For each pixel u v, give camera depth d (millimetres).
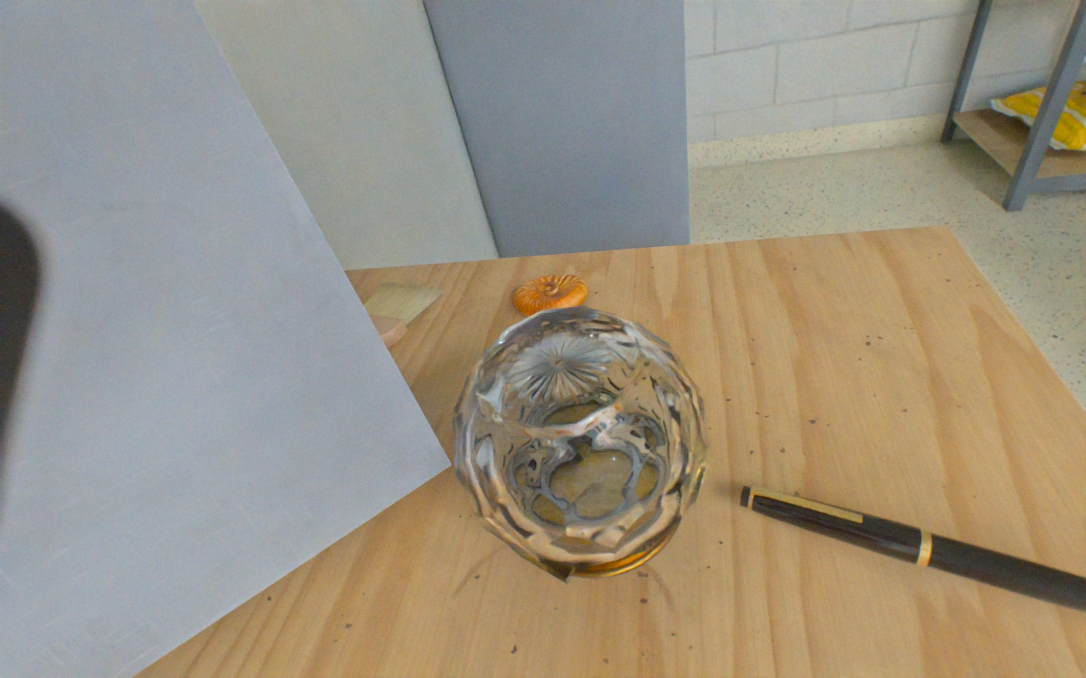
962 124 1728
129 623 194
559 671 194
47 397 176
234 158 192
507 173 1148
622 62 964
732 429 258
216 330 195
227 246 194
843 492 224
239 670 217
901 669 175
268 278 201
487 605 218
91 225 176
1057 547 193
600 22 927
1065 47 1253
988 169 1681
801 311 311
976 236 1451
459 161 1097
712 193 1910
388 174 828
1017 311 1226
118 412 185
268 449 208
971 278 304
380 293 405
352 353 218
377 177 797
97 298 179
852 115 1869
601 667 193
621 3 903
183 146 185
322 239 208
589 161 1098
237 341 199
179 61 181
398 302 390
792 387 270
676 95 985
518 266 409
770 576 205
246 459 205
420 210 925
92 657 190
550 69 992
